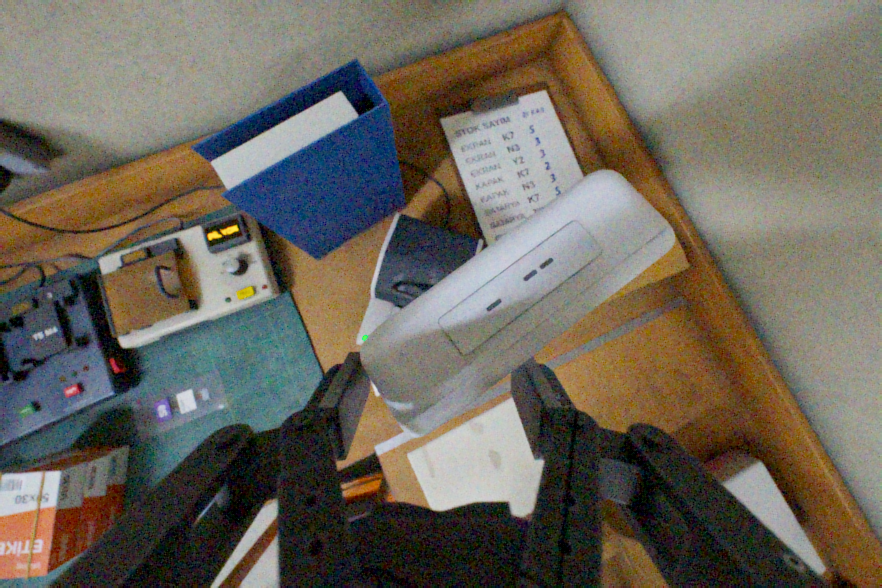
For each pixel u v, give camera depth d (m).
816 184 0.326
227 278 0.444
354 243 0.501
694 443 0.477
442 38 0.475
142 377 0.450
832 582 0.455
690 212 0.468
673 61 0.404
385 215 0.496
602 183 0.113
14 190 0.413
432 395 0.102
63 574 0.052
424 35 0.458
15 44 0.287
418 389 0.102
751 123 0.355
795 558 0.053
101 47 0.315
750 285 0.430
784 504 0.417
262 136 0.278
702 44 0.367
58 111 0.351
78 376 0.418
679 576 0.066
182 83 0.379
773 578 0.052
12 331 0.423
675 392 0.488
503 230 0.512
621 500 0.083
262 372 0.459
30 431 0.407
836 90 0.287
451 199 0.521
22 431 0.405
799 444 0.430
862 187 0.296
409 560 0.055
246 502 0.081
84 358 0.422
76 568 0.053
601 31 0.481
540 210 0.116
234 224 0.445
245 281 0.445
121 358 0.440
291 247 0.495
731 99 0.363
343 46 0.421
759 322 0.439
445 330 0.104
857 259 0.320
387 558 0.055
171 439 0.440
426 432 0.105
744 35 0.330
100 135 0.394
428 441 0.459
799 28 0.292
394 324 0.108
